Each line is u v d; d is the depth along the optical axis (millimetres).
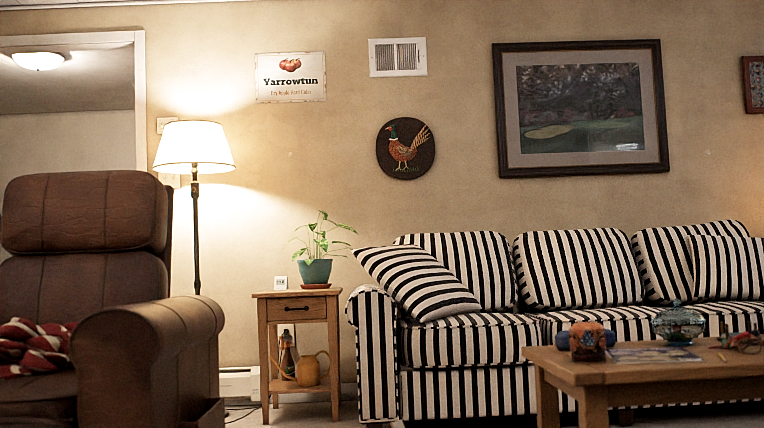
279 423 3418
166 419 1767
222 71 4059
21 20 4047
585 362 1799
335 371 3424
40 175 2443
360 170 4042
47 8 4056
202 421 1918
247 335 3961
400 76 4085
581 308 3489
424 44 4096
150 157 4014
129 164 6701
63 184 2417
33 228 2368
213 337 2351
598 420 1693
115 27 4059
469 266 3522
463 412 3003
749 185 4100
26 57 4823
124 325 1657
